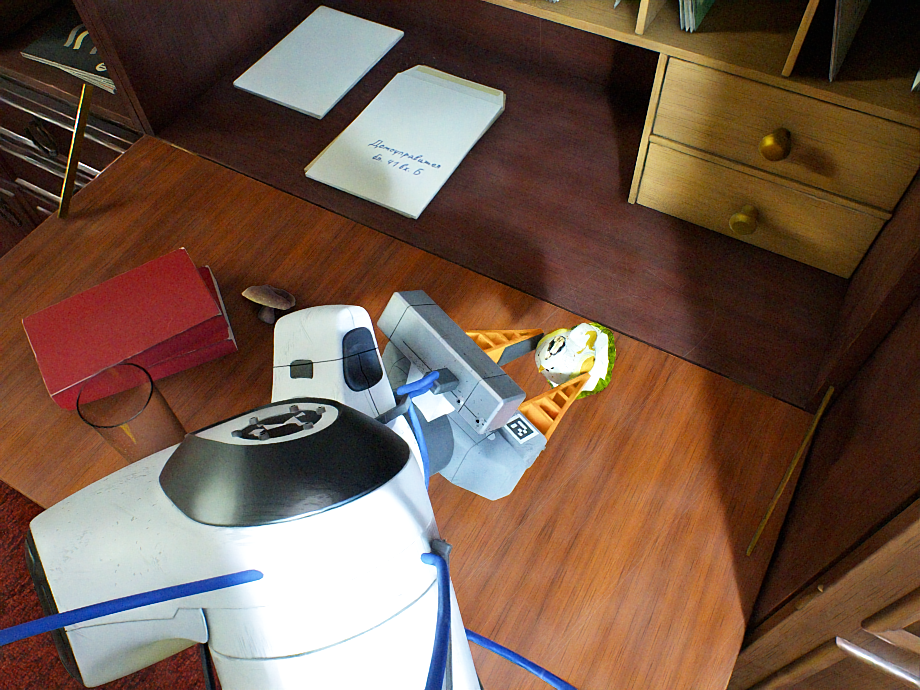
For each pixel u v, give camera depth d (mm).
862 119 676
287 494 247
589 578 649
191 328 752
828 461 620
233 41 1050
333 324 374
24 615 1398
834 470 584
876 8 739
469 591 646
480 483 440
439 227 885
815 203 767
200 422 749
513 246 865
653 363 769
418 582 267
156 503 287
